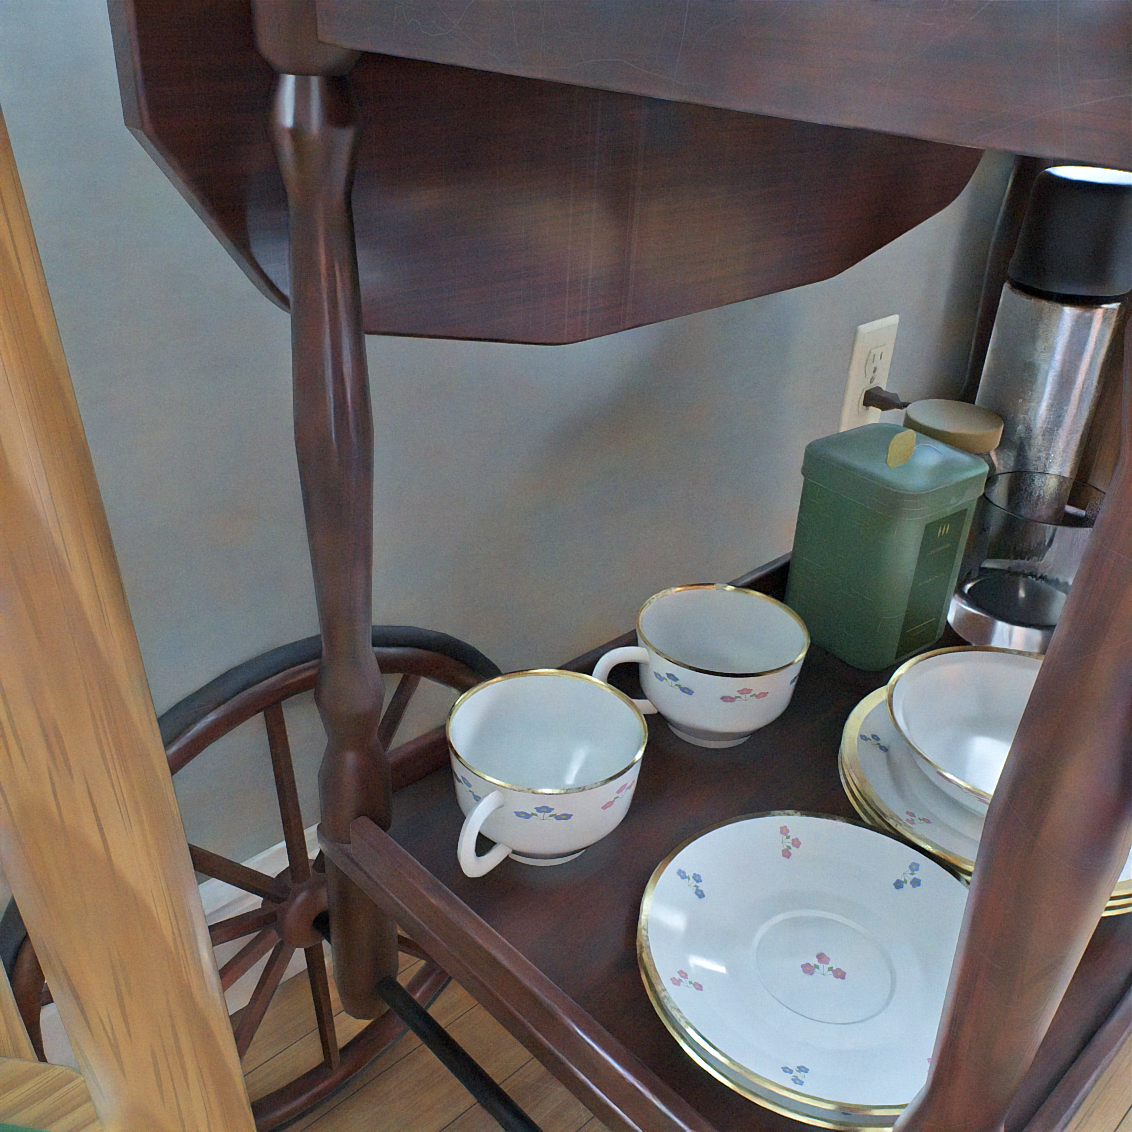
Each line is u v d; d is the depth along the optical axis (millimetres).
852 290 974
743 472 964
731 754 590
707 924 460
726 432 922
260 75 400
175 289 542
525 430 752
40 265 133
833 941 460
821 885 485
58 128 479
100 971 172
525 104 488
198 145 394
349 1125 685
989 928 260
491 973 443
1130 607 214
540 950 468
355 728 489
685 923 455
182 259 539
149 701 163
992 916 258
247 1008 619
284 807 573
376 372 646
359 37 337
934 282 1072
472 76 463
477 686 527
